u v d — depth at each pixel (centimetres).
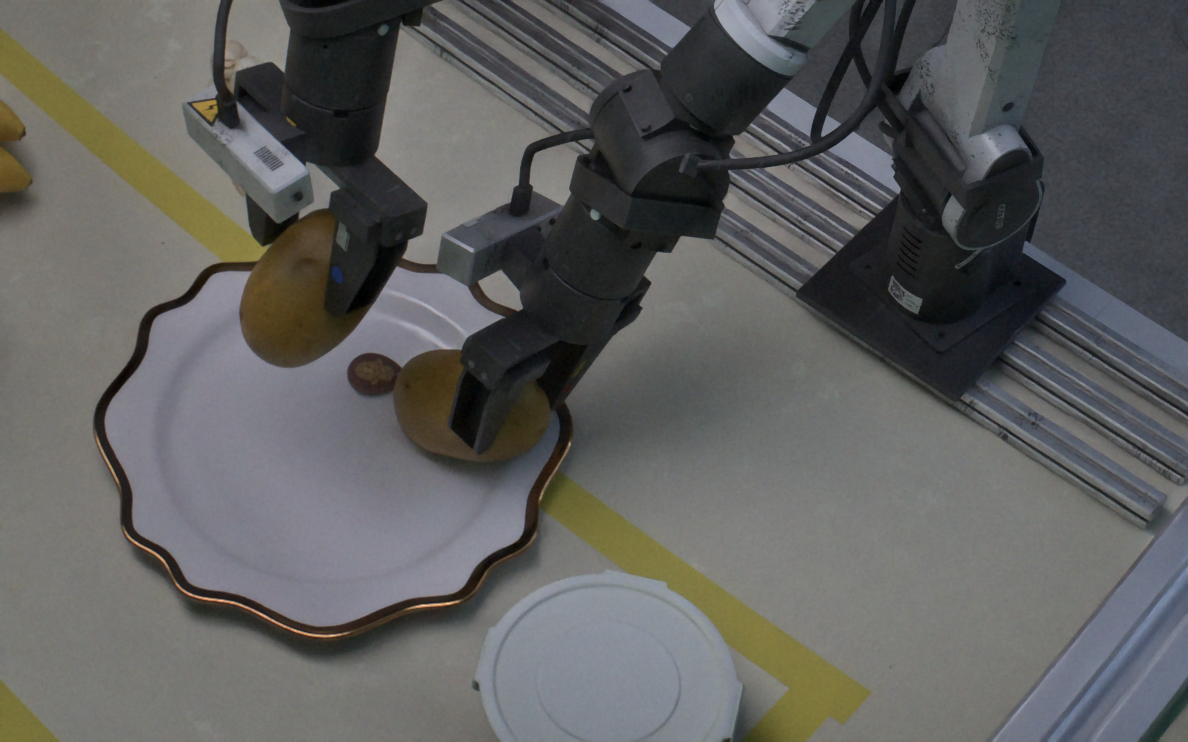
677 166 115.5
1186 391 142.1
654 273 145.1
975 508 135.5
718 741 113.6
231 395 132.0
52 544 122.8
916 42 267.8
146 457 126.4
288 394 132.8
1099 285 244.8
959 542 133.6
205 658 119.5
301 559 124.6
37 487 125.4
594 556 129.1
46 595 120.2
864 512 134.2
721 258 146.9
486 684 113.8
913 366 139.5
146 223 141.4
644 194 116.0
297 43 111.7
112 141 145.8
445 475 130.5
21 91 147.6
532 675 114.9
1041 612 130.7
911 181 135.9
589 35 159.1
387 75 114.1
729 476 134.7
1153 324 148.3
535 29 156.9
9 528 123.0
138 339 132.0
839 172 151.5
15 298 135.1
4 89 147.5
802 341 142.9
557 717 113.1
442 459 131.3
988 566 132.6
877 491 135.4
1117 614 52.3
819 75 261.7
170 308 134.2
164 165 145.1
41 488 125.5
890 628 128.5
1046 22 125.1
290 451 129.9
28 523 123.5
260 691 118.7
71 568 121.9
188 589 120.1
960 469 137.5
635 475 133.7
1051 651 128.8
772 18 114.8
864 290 143.3
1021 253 143.7
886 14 115.5
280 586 121.9
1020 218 134.5
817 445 137.3
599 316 122.2
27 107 146.7
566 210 120.7
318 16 109.4
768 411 138.6
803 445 137.1
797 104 158.2
